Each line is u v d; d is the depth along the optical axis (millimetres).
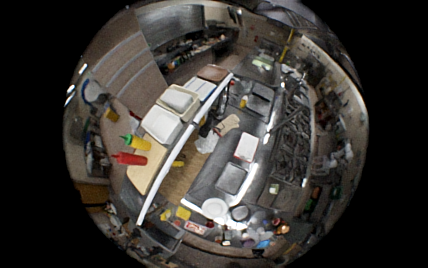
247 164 917
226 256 696
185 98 415
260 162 913
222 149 984
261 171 875
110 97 2597
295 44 2036
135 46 520
